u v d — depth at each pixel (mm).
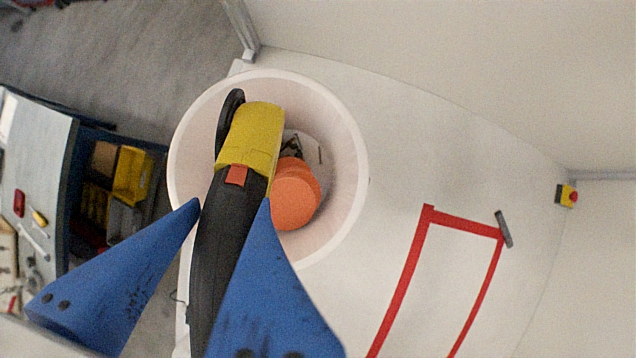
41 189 517
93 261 63
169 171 311
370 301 581
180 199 322
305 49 552
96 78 1418
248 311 56
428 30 342
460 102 560
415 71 502
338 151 435
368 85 577
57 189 518
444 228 582
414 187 580
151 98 1430
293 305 60
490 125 582
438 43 367
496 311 587
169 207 1439
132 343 1441
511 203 584
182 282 578
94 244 1076
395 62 495
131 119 1429
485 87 435
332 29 436
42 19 1387
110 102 1424
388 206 579
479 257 584
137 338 1441
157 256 88
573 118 336
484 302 586
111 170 1201
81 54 1410
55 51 1401
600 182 451
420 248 581
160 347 1444
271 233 99
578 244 498
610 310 308
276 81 329
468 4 240
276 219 447
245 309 57
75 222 1138
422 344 584
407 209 580
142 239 85
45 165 516
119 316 55
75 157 600
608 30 131
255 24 469
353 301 580
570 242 537
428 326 584
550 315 511
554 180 587
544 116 404
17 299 495
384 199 579
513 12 207
